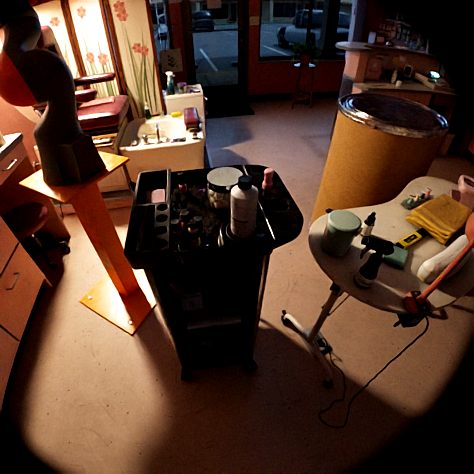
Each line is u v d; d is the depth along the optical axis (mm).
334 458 872
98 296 1521
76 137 847
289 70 3916
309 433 959
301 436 954
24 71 667
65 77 754
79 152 849
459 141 2639
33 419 1019
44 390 1127
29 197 1667
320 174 2408
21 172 1537
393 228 849
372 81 2207
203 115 2575
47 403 1081
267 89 4095
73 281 1629
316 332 1050
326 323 1324
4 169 1221
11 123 1771
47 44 1590
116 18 1942
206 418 1036
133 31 2063
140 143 1969
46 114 801
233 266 811
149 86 2417
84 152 867
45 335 1349
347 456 868
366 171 1219
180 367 1207
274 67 3869
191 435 988
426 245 780
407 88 2060
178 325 944
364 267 655
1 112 1652
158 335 1335
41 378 1171
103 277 1628
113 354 1266
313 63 3865
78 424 1019
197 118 2016
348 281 706
